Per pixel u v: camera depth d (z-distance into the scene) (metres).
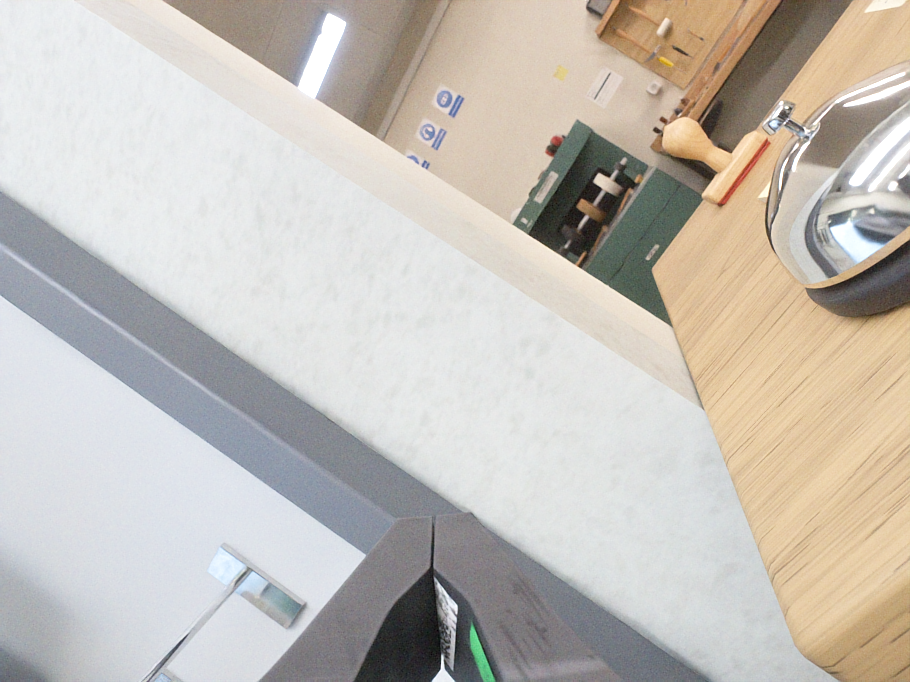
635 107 3.581
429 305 0.288
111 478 0.341
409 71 3.854
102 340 0.292
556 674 0.086
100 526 0.355
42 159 0.328
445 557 0.118
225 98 0.289
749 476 0.186
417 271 0.285
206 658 0.363
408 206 0.299
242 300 0.318
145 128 0.304
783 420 0.188
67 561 0.374
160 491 0.332
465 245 0.292
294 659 0.094
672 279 0.478
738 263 0.337
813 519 0.147
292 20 2.737
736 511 0.275
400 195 0.310
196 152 0.300
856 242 0.160
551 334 0.275
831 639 0.123
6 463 0.363
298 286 0.306
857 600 0.121
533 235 3.815
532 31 3.619
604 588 0.307
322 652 0.095
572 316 0.285
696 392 0.287
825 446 0.160
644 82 3.529
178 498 0.330
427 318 0.291
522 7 3.596
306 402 0.326
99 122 0.311
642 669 0.277
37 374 0.333
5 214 0.316
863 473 0.140
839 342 0.186
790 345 0.216
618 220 3.265
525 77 3.705
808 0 3.197
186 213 0.312
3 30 0.311
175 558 0.345
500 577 0.110
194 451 0.316
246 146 0.291
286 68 2.917
